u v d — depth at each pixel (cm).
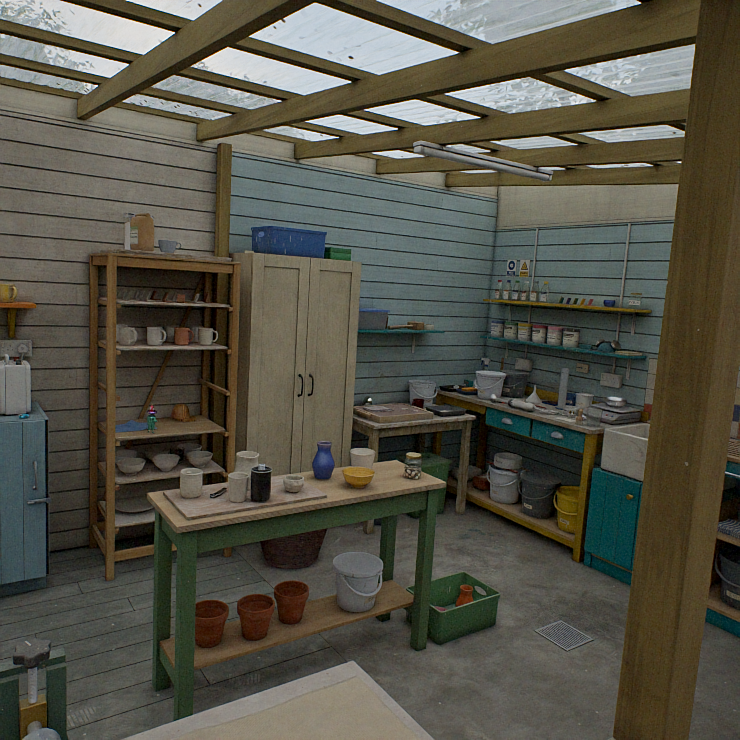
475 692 259.2
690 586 78.0
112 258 312.3
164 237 373.8
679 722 81.5
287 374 388.3
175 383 389.8
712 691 269.6
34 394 346.4
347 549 391.9
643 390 415.5
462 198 498.8
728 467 316.7
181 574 216.4
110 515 329.3
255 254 364.7
